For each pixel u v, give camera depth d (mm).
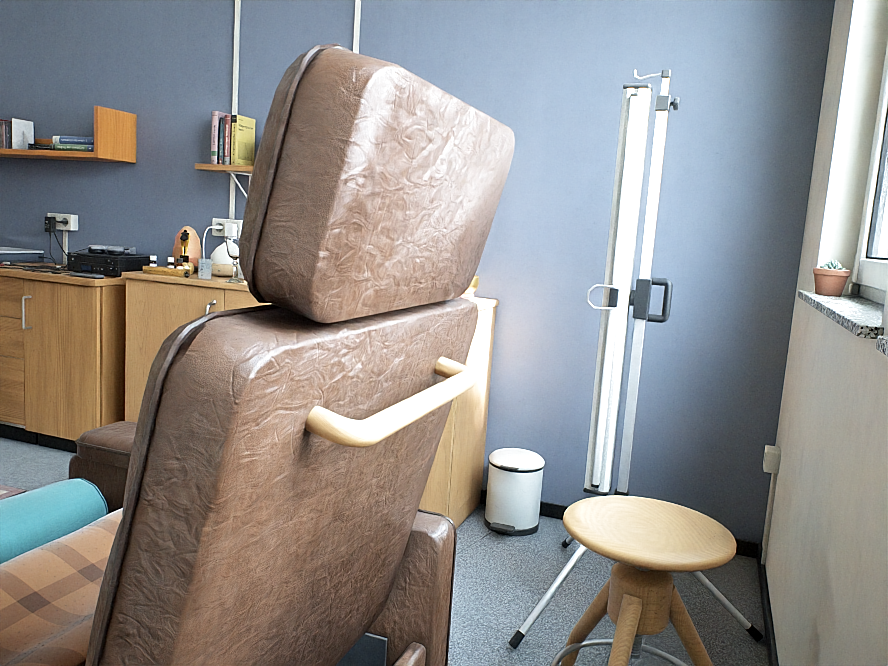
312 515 796
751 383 2511
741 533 2575
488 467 2878
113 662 649
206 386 584
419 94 681
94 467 1462
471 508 2788
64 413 3072
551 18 2613
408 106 669
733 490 2568
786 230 2424
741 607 2203
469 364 2563
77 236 3479
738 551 2574
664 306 1997
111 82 3314
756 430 2522
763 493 2536
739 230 2473
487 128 879
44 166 3504
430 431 1107
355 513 924
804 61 2354
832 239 1963
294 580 815
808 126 2369
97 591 1096
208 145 3170
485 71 2716
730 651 1960
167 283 2818
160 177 3276
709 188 2492
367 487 931
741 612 2173
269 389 610
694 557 1323
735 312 2505
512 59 2677
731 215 2477
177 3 3149
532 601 2155
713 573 2419
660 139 1952
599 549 1354
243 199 3138
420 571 1232
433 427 1114
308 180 615
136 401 2933
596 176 2617
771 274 2453
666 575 1458
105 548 1192
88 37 3332
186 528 604
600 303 2660
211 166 2950
